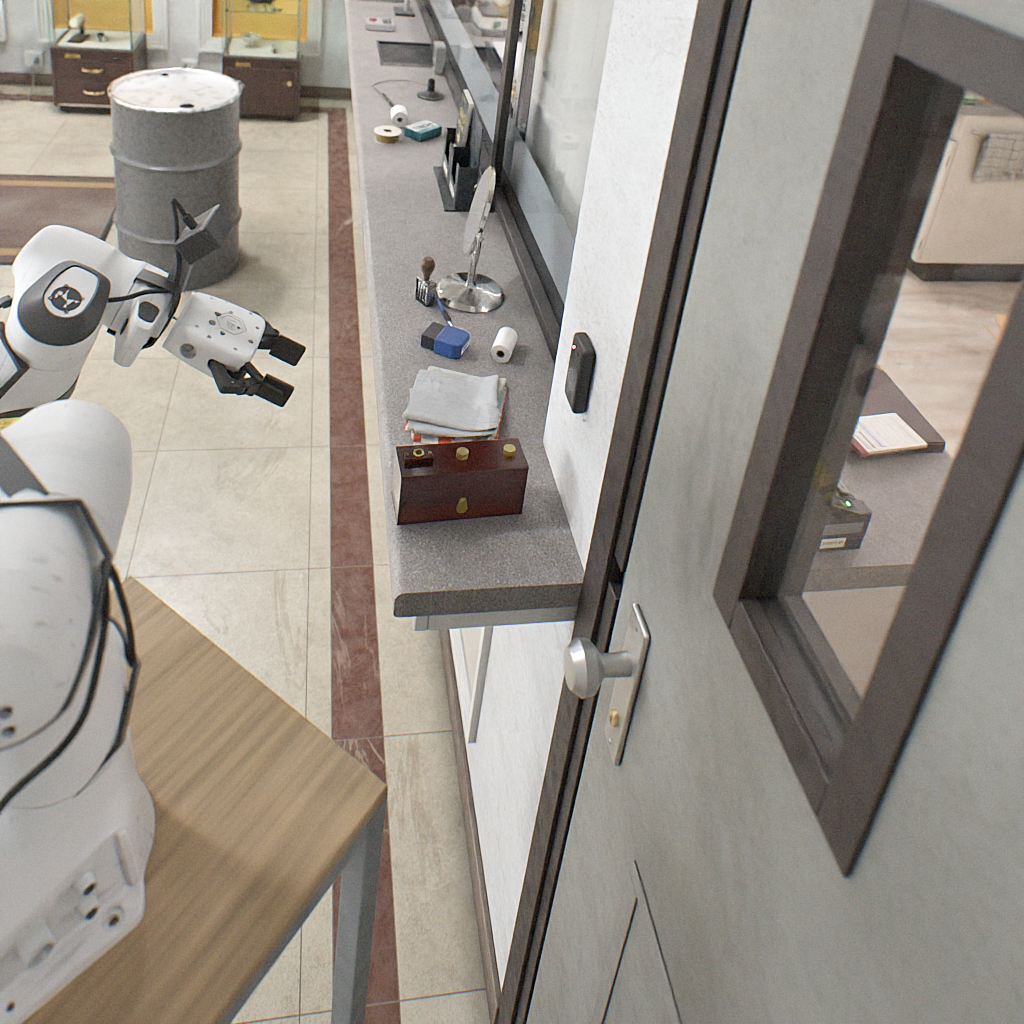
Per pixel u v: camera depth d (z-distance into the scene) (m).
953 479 0.490
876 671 0.548
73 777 0.658
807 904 0.619
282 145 4.745
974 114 3.758
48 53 5.127
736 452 0.744
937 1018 0.493
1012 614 0.452
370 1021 1.462
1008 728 0.452
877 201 0.604
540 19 1.969
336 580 2.247
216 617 2.116
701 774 0.785
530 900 1.279
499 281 1.745
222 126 3.241
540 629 1.304
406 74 2.884
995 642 0.462
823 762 0.606
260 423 2.748
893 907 0.532
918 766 0.515
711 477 0.787
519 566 1.112
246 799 0.804
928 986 0.501
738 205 0.756
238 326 1.115
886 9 0.562
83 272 1.020
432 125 2.415
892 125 0.573
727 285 0.770
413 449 1.160
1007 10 0.469
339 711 1.936
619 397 0.994
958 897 0.481
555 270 1.712
